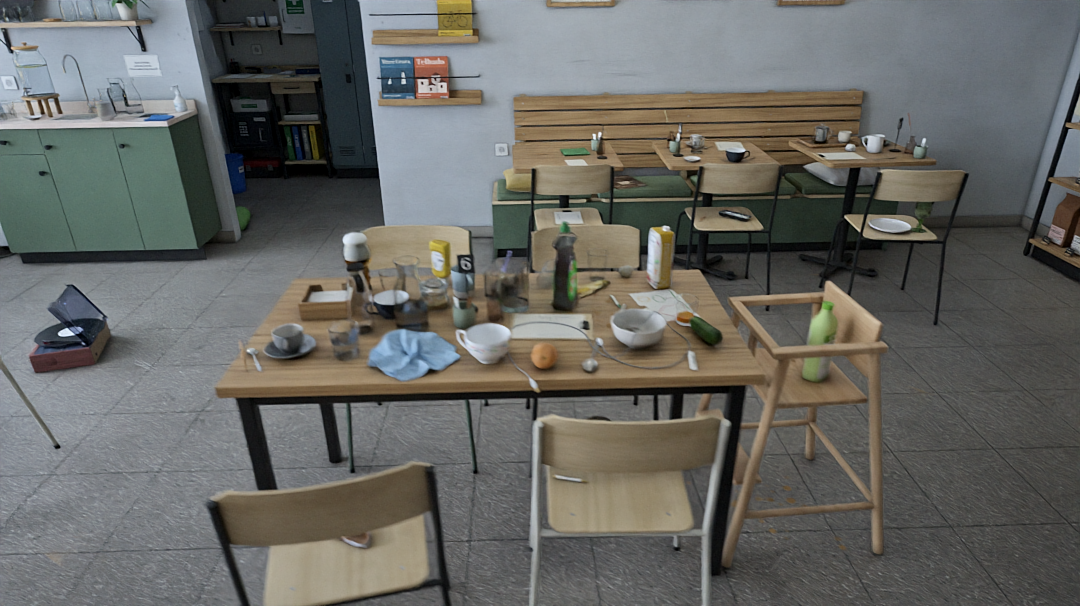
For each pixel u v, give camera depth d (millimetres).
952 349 3356
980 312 3716
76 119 4160
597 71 4435
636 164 4609
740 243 4484
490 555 2194
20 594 2076
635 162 4605
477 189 4751
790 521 2314
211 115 4514
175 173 4239
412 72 4380
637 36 4350
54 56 4305
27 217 4334
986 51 4449
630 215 4380
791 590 2055
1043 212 4753
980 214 4934
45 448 2727
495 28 4306
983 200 4889
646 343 1842
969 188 4847
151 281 4238
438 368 1798
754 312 3749
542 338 1940
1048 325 3571
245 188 6038
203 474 2572
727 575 2109
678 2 4271
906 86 4531
